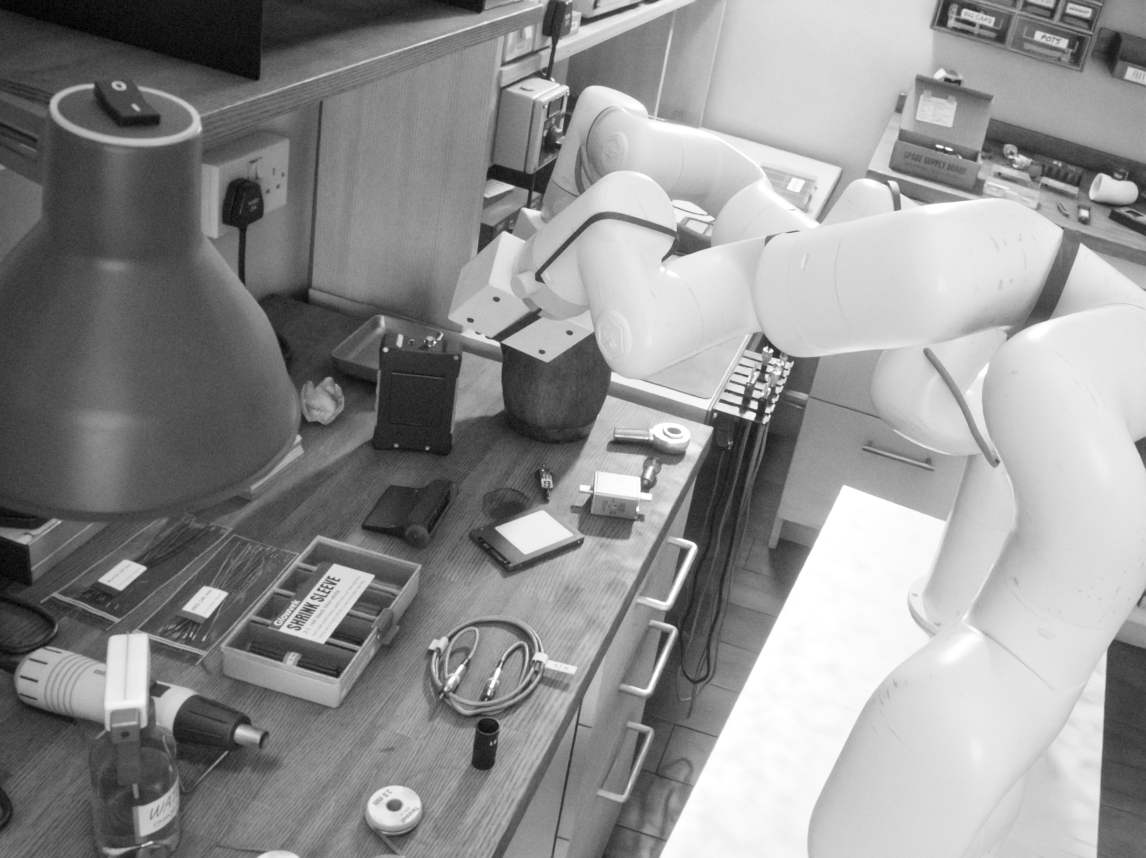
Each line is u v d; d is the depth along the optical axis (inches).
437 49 43.16
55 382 16.50
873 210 38.68
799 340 29.90
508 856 52.34
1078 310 28.94
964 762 24.77
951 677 25.37
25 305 16.56
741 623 92.64
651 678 54.35
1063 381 23.70
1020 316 29.47
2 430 16.50
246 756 34.52
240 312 18.66
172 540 41.73
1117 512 23.96
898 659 52.11
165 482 17.50
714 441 116.77
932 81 90.51
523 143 58.33
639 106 46.35
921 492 97.25
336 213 59.79
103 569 39.73
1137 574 25.30
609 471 53.44
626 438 55.56
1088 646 26.31
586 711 47.99
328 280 61.51
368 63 38.26
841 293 28.12
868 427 95.53
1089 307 28.75
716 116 108.97
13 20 33.27
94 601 38.32
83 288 16.62
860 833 26.76
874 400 40.95
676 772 77.16
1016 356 24.38
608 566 47.25
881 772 25.98
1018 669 26.27
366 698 37.81
